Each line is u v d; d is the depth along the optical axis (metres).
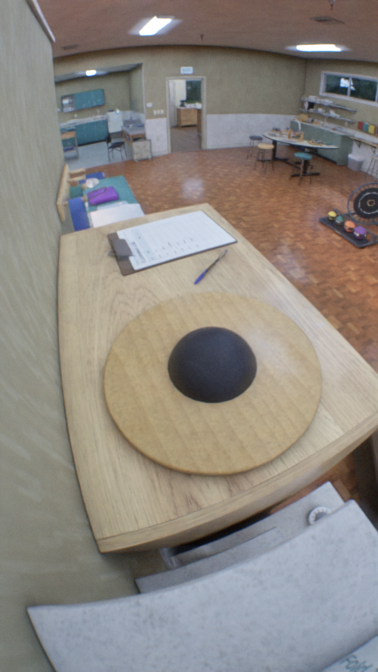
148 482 0.311
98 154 7.660
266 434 0.357
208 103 6.773
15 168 0.407
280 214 4.268
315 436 0.368
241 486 0.313
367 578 0.095
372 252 3.519
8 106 0.358
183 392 0.404
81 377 0.435
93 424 0.371
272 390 0.414
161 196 4.760
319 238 3.736
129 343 0.478
